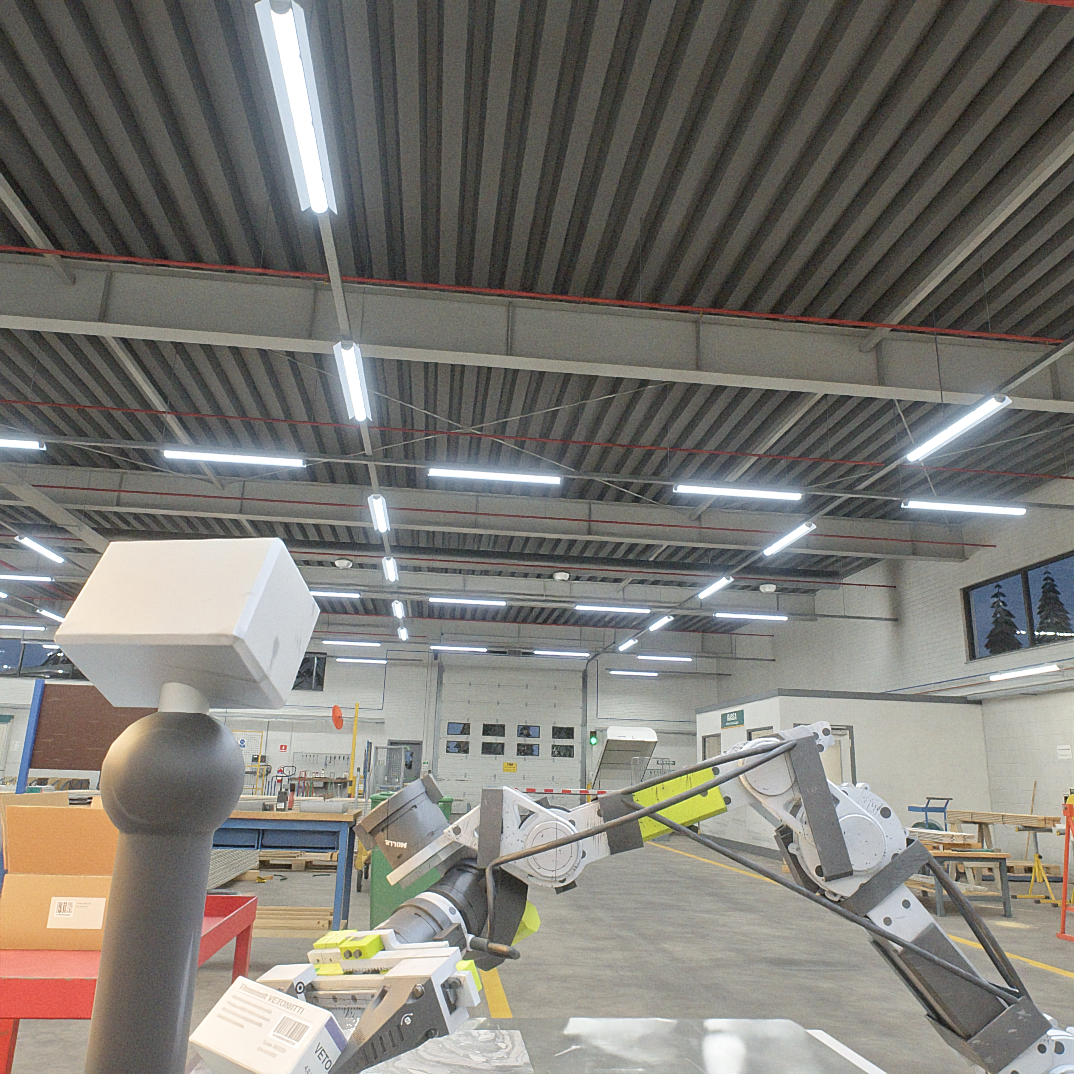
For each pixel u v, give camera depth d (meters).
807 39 5.493
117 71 6.099
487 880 0.668
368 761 25.333
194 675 0.178
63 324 8.080
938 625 15.993
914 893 10.084
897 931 0.669
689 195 6.989
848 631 19.498
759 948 6.369
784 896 9.412
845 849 0.675
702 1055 1.251
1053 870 11.945
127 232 7.724
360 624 26.107
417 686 27.303
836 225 7.493
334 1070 0.520
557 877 0.678
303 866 10.172
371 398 10.988
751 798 0.697
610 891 9.341
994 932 7.460
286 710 26.681
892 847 0.685
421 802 0.714
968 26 5.361
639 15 5.464
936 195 7.085
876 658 18.181
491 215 7.322
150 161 6.944
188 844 0.172
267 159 6.891
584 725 27.459
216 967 5.187
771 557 18.004
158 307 8.261
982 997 0.652
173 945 0.167
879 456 12.340
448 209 7.263
